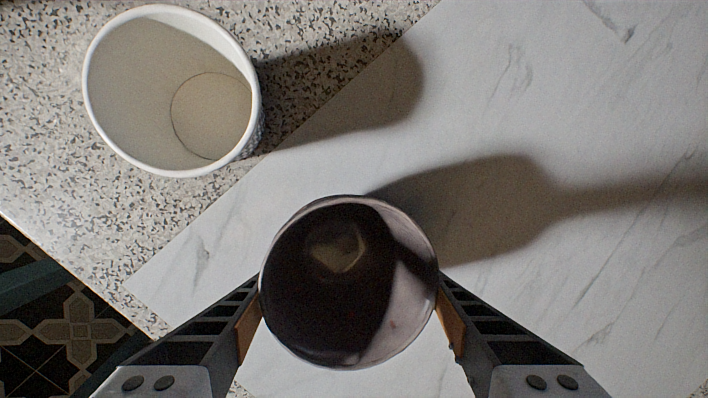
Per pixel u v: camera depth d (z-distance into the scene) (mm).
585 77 197
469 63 185
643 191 217
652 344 240
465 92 187
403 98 182
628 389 244
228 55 130
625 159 211
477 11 181
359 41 176
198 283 181
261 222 181
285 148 176
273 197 180
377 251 178
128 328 1057
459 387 219
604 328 231
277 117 175
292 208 182
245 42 167
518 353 92
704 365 252
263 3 165
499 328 102
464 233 202
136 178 168
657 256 228
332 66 176
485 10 181
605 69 199
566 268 218
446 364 215
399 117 184
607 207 215
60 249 169
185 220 176
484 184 198
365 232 179
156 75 139
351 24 174
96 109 109
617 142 208
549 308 221
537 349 91
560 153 203
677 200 223
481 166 196
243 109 165
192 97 160
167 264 176
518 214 205
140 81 132
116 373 78
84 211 168
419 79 182
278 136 177
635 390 245
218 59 143
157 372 78
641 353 240
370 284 174
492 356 83
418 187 192
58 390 1053
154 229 175
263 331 191
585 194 211
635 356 240
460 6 179
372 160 185
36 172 162
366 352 133
